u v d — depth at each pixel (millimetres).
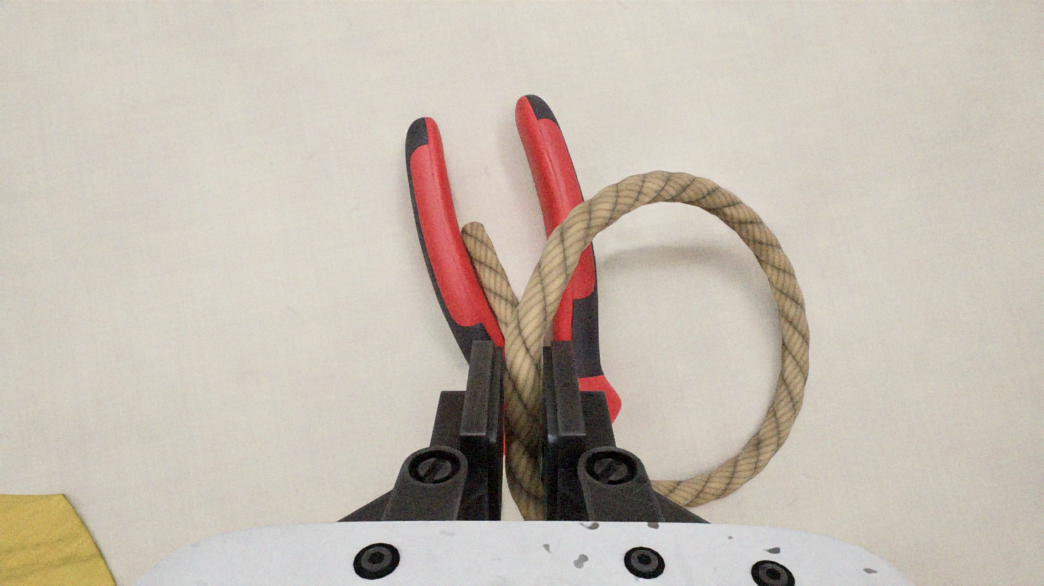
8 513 211
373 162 242
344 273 236
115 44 243
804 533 85
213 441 225
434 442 135
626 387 236
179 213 235
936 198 253
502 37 252
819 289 245
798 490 234
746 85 255
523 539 84
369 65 247
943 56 262
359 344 232
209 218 235
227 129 241
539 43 253
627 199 175
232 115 241
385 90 246
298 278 234
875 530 234
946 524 235
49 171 235
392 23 250
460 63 250
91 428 223
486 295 222
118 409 224
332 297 234
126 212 234
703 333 240
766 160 251
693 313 241
